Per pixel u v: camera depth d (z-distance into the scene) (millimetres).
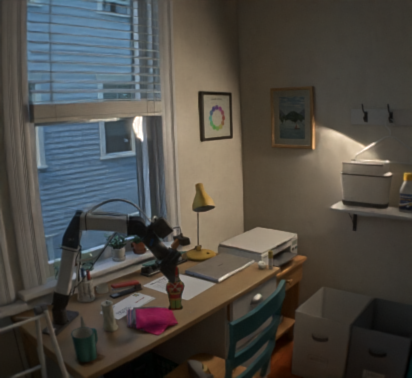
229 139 2666
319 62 2311
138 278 1987
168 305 1686
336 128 2313
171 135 2233
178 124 2290
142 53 2144
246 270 2052
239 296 1790
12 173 1541
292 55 2419
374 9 2026
